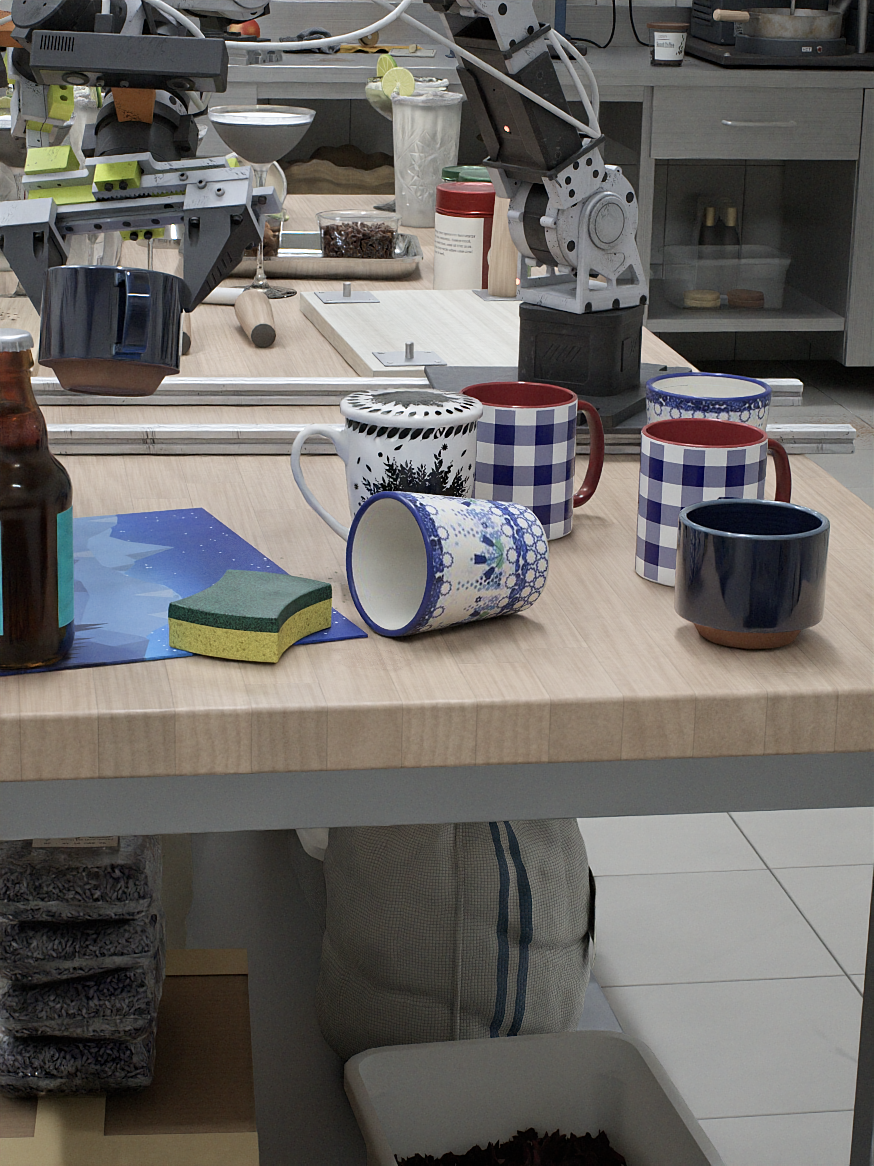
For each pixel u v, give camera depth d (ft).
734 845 11.596
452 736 4.757
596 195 6.592
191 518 5.886
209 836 9.581
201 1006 6.585
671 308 20.362
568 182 6.508
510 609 5.182
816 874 11.291
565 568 5.600
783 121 19.543
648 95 19.381
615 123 20.516
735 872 11.293
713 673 4.934
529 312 6.727
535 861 7.380
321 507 5.469
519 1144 7.045
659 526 5.464
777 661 5.015
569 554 5.708
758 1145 8.955
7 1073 6.030
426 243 9.823
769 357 22.118
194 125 5.670
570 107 21.218
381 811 5.007
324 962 7.766
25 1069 6.021
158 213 5.550
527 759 4.795
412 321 7.979
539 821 7.451
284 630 4.949
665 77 19.214
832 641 5.147
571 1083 7.140
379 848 7.396
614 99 19.351
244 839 9.562
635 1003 10.010
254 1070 7.806
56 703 4.671
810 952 10.509
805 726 4.870
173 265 9.201
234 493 6.143
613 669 4.941
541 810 5.063
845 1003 10.060
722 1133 9.030
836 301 20.351
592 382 6.710
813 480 6.413
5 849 6.028
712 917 10.820
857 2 20.429
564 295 6.717
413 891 7.345
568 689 4.821
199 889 9.107
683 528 5.058
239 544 5.688
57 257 5.586
